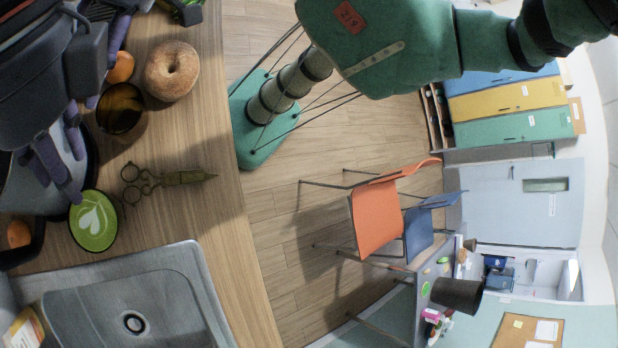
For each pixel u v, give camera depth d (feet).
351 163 5.776
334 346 4.732
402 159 7.062
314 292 5.048
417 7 0.925
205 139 1.192
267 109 3.121
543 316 2.542
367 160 6.111
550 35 0.355
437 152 7.860
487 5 4.950
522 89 4.345
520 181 5.754
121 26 0.372
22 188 0.278
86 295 1.040
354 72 1.508
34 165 0.274
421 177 7.735
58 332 0.534
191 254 1.116
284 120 4.111
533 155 5.338
